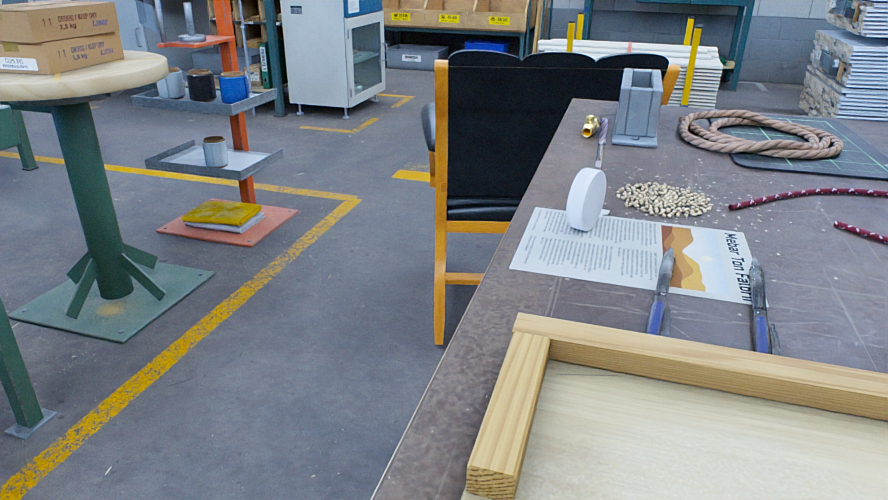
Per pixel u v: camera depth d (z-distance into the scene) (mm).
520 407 274
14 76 1633
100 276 2059
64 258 2400
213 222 2598
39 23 1607
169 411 1614
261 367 1789
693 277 443
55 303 2073
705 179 638
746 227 527
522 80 1448
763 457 269
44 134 3993
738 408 299
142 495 1364
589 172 494
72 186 1925
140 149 3710
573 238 502
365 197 3025
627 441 278
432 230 2677
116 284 2082
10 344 1451
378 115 4525
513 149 1607
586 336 326
